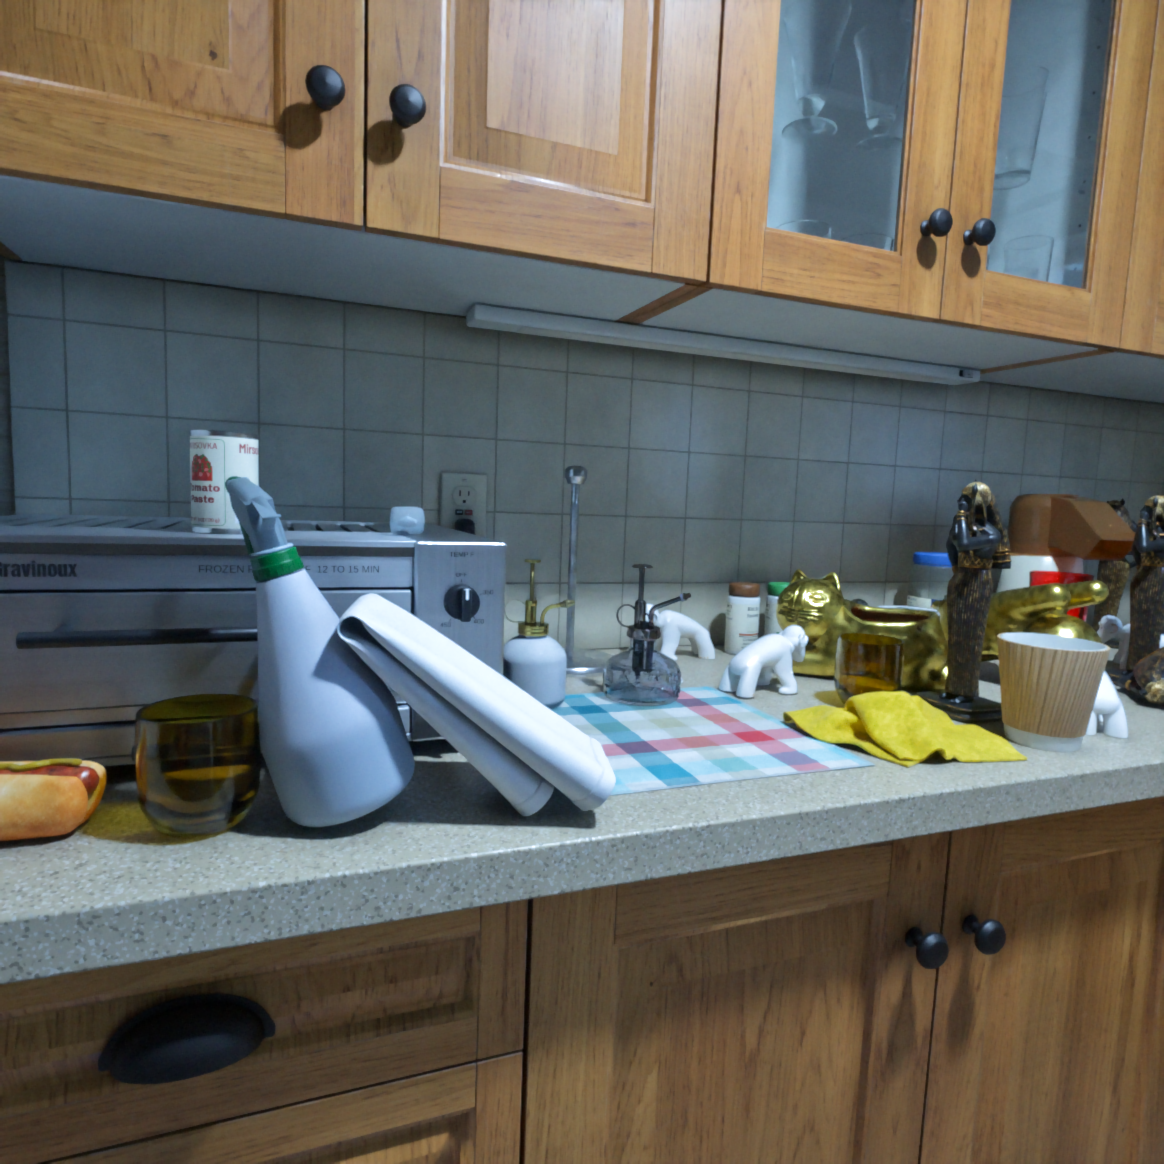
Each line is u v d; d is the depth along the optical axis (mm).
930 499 1436
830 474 1346
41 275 902
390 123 728
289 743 512
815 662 1069
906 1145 758
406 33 724
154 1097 495
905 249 962
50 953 427
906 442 1399
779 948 674
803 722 817
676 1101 649
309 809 520
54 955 428
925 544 1444
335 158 715
